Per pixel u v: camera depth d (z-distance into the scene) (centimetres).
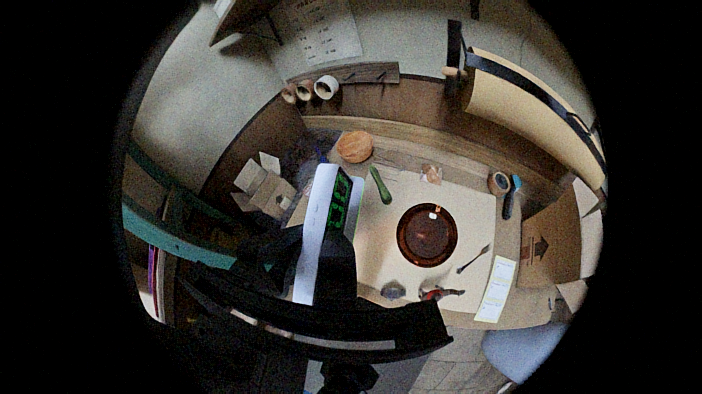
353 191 18.7
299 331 5.0
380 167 59.4
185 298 23.0
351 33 30.2
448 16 14.0
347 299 5.2
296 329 5.1
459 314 26.9
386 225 47.9
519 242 29.1
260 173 61.5
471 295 28.7
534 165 29.7
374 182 57.0
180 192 25.6
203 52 15.9
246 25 21.4
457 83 21.8
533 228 23.4
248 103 49.3
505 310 19.6
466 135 45.6
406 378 18.2
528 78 7.9
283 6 20.0
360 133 62.2
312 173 67.1
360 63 39.2
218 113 37.7
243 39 28.1
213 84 29.2
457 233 39.4
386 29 26.1
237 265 5.9
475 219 40.0
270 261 40.6
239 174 52.7
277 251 8.4
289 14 23.8
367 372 22.3
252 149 60.6
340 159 67.0
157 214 14.0
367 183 57.5
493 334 40.1
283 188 55.6
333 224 13.3
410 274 38.5
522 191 36.5
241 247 6.6
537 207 30.0
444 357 53.9
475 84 16.5
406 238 44.0
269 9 19.2
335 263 6.4
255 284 5.7
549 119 7.8
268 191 48.7
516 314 15.7
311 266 11.4
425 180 51.2
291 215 59.0
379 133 67.4
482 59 12.5
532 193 33.6
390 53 33.6
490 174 45.3
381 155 62.6
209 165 41.3
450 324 26.2
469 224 40.1
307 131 86.2
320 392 11.5
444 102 40.1
